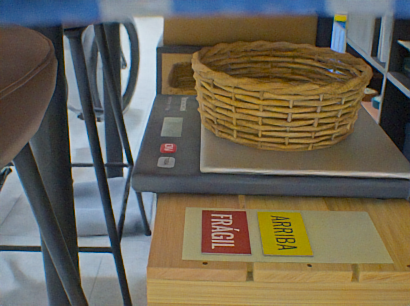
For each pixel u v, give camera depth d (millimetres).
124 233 1582
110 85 1309
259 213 495
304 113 527
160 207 504
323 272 419
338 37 2525
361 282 424
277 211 502
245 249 440
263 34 1341
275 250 439
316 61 668
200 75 567
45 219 620
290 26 1335
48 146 786
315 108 526
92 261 1445
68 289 680
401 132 1669
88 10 75
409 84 1471
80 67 975
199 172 515
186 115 662
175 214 493
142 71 3250
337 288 425
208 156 531
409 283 425
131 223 1546
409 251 447
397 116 1648
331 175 512
